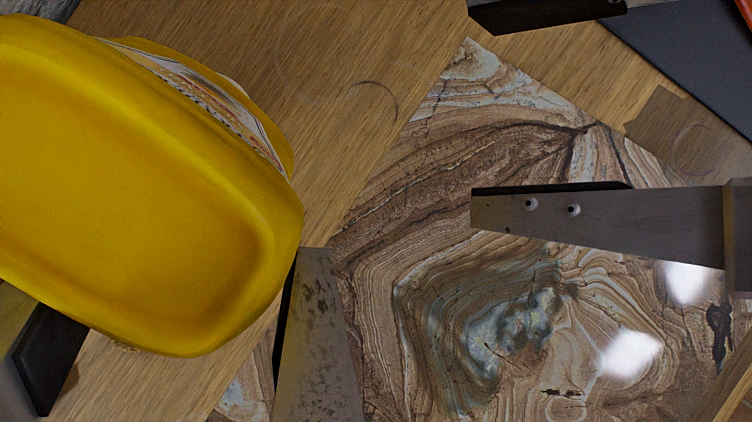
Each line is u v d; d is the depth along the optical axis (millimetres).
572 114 528
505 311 522
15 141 105
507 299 522
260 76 550
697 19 521
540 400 516
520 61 535
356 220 535
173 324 116
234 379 535
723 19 520
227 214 113
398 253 531
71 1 578
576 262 520
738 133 518
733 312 509
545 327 519
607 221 130
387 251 532
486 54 536
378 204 535
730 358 508
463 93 535
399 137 537
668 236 124
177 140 108
